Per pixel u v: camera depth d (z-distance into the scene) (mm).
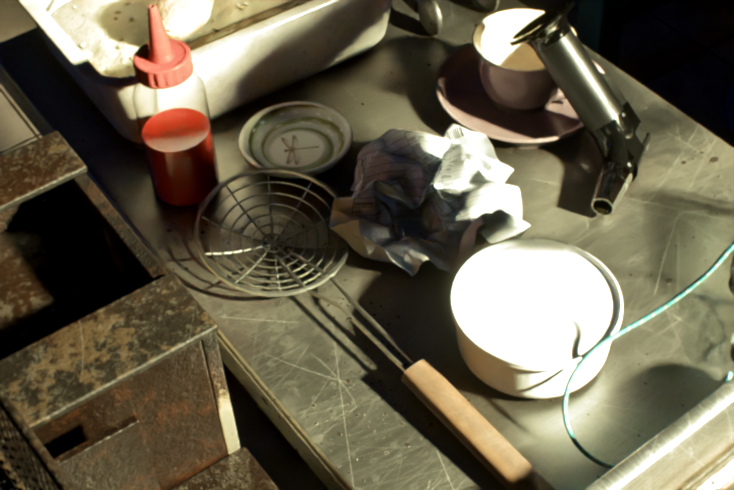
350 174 987
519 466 757
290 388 831
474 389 824
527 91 990
